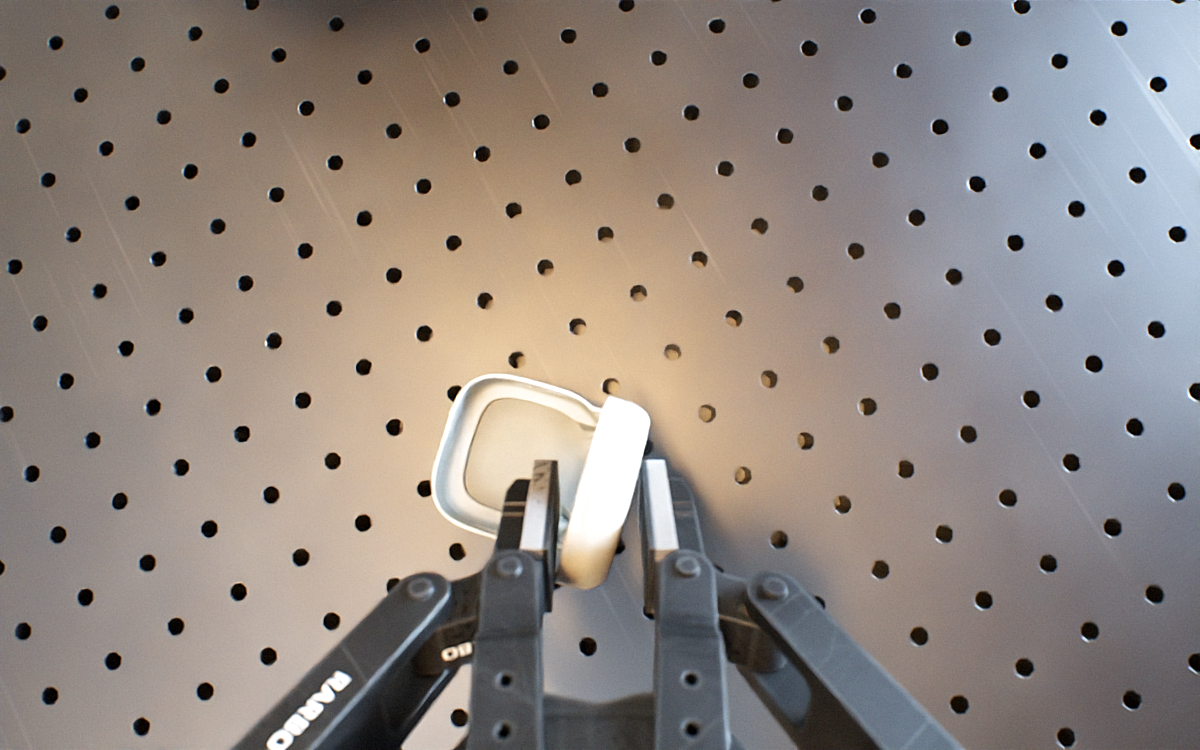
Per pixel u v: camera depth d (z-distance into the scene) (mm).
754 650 132
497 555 138
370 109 232
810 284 219
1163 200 216
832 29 227
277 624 214
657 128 226
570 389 218
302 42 235
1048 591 205
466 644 132
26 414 225
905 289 217
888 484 211
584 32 231
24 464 224
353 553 216
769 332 218
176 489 220
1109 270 221
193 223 230
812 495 212
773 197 222
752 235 221
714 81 227
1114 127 220
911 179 221
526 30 232
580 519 152
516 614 124
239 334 225
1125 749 200
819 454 213
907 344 215
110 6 240
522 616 124
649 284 221
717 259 221
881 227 220
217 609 216
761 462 213
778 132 227
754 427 215
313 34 235
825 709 113
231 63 236
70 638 217
